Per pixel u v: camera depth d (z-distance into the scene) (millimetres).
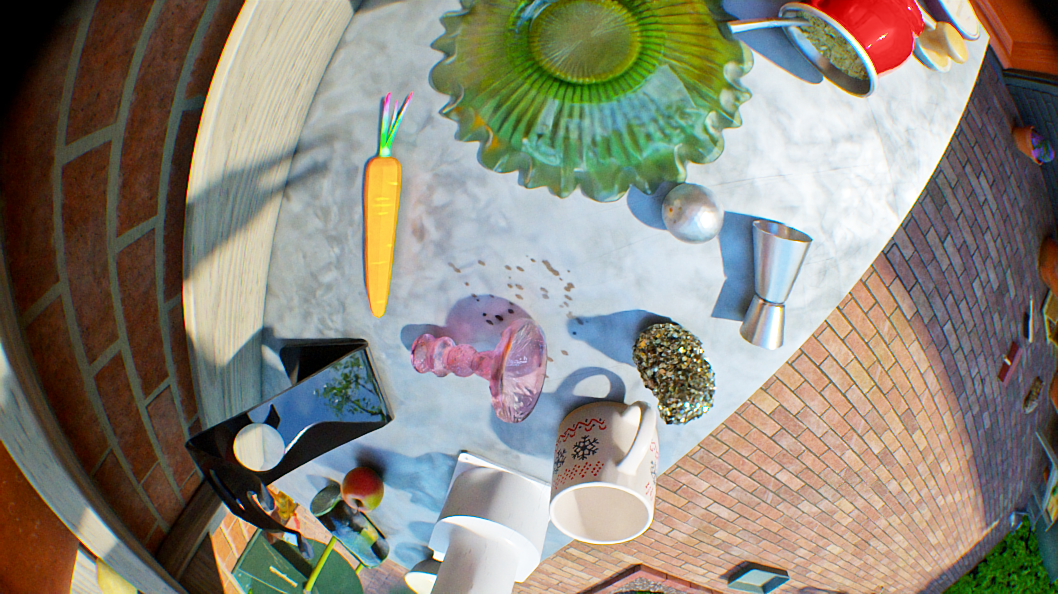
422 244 308
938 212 746
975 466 1258
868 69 109
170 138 151
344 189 287
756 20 143
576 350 341
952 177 639
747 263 271
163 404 307
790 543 1784
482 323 342
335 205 296
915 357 1068
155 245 206
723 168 236
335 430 368
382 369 392
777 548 1818
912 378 1118
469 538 383
